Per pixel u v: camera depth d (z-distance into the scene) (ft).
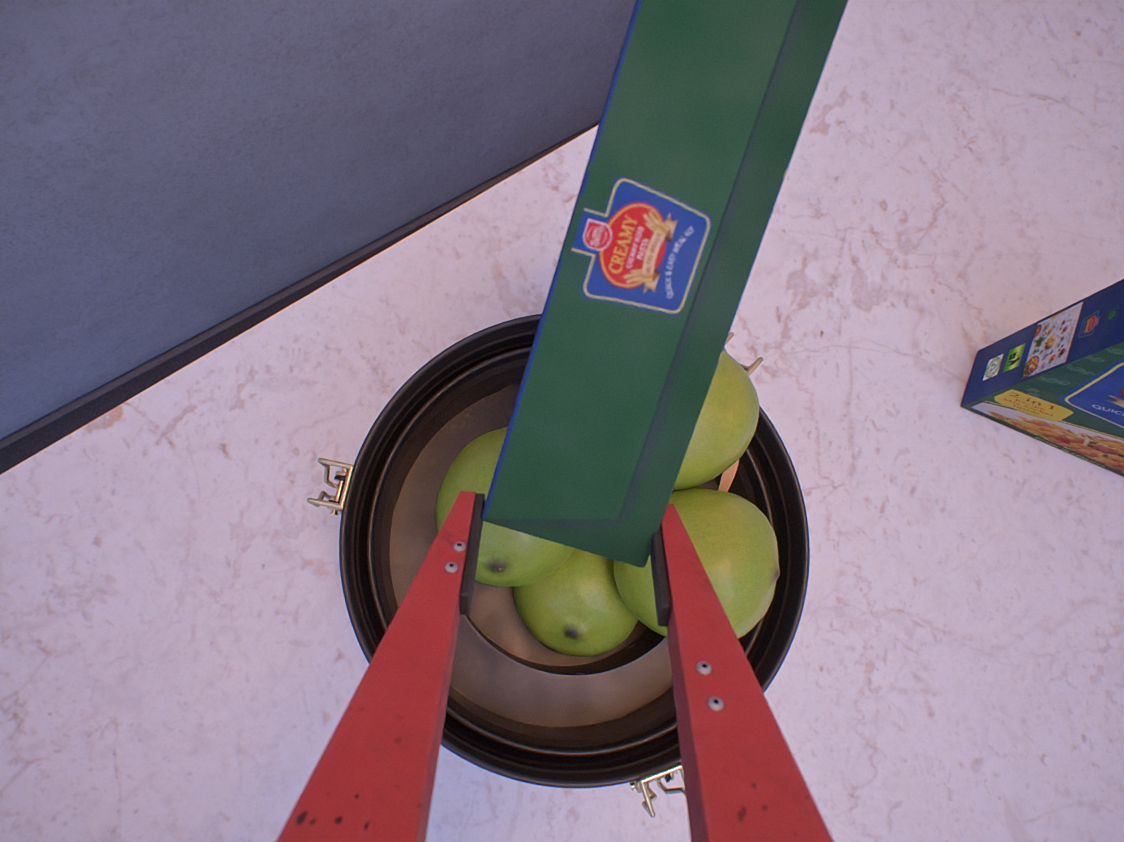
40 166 2.557
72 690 1.362
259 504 1.445
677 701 0.488
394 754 0.418
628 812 1.399
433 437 1.490
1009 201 1.685
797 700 1.458
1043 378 1.366
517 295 1.558
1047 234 1.678
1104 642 1.525
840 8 0.502
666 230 0.536
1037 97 1.738
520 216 1.589
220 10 2.412
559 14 3.400
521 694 1.418
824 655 1.477
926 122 1.704
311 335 1.510
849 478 1.544
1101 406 1.375
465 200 4.407
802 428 1.555
